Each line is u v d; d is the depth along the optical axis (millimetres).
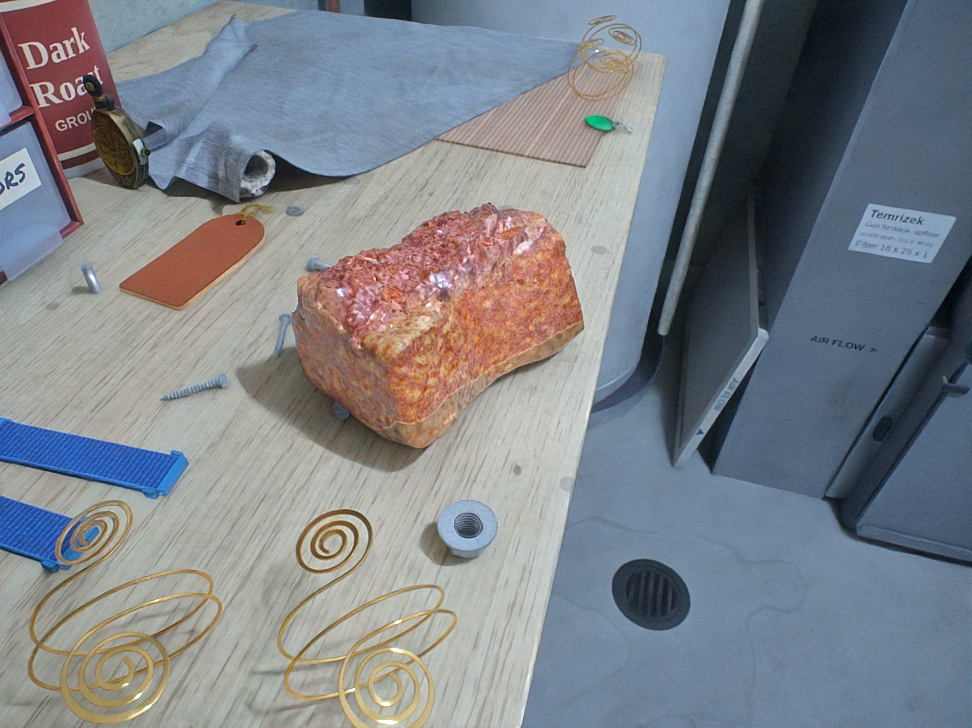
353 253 447
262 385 354
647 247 1343
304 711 236
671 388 1662
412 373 285
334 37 758
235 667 247
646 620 1217
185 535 287
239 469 313
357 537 237
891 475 1222
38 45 454
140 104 610
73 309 395
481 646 255
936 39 864
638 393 1574
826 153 1081
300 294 307
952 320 1111
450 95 639
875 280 1090
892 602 1258
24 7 438
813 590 1271
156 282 411
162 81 648
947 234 1014
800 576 1292
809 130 1234
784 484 1429
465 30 781
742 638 1198
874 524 1310
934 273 1057
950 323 1116
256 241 444
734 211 1789
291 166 534
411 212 488
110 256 436
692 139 1274
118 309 396
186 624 258
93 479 305
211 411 339
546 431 336
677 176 1285
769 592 1265
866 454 1304
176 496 301
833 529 1373
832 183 1012
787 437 1346
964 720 1107
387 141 569
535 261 337
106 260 433
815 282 1120
